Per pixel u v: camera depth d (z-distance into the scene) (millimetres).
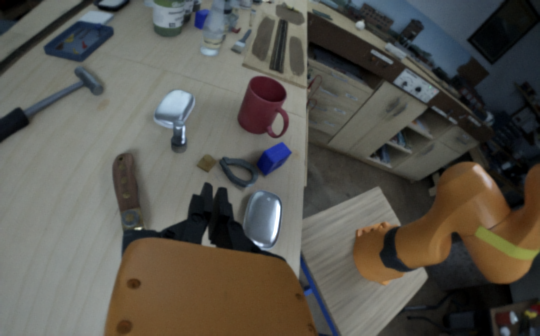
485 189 297
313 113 1682
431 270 1786
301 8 1062
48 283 204
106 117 356
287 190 421
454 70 1686
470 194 310
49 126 302
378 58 1208
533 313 912
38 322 175
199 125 424
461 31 1390
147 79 436
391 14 1431
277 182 422
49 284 204
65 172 282
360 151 1990
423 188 2413
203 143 406
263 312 88
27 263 201
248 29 709
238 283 96
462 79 1616
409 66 1268
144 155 350
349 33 1113
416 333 1409
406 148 1922
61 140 301
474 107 1455
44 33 383
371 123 1682
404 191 2234
